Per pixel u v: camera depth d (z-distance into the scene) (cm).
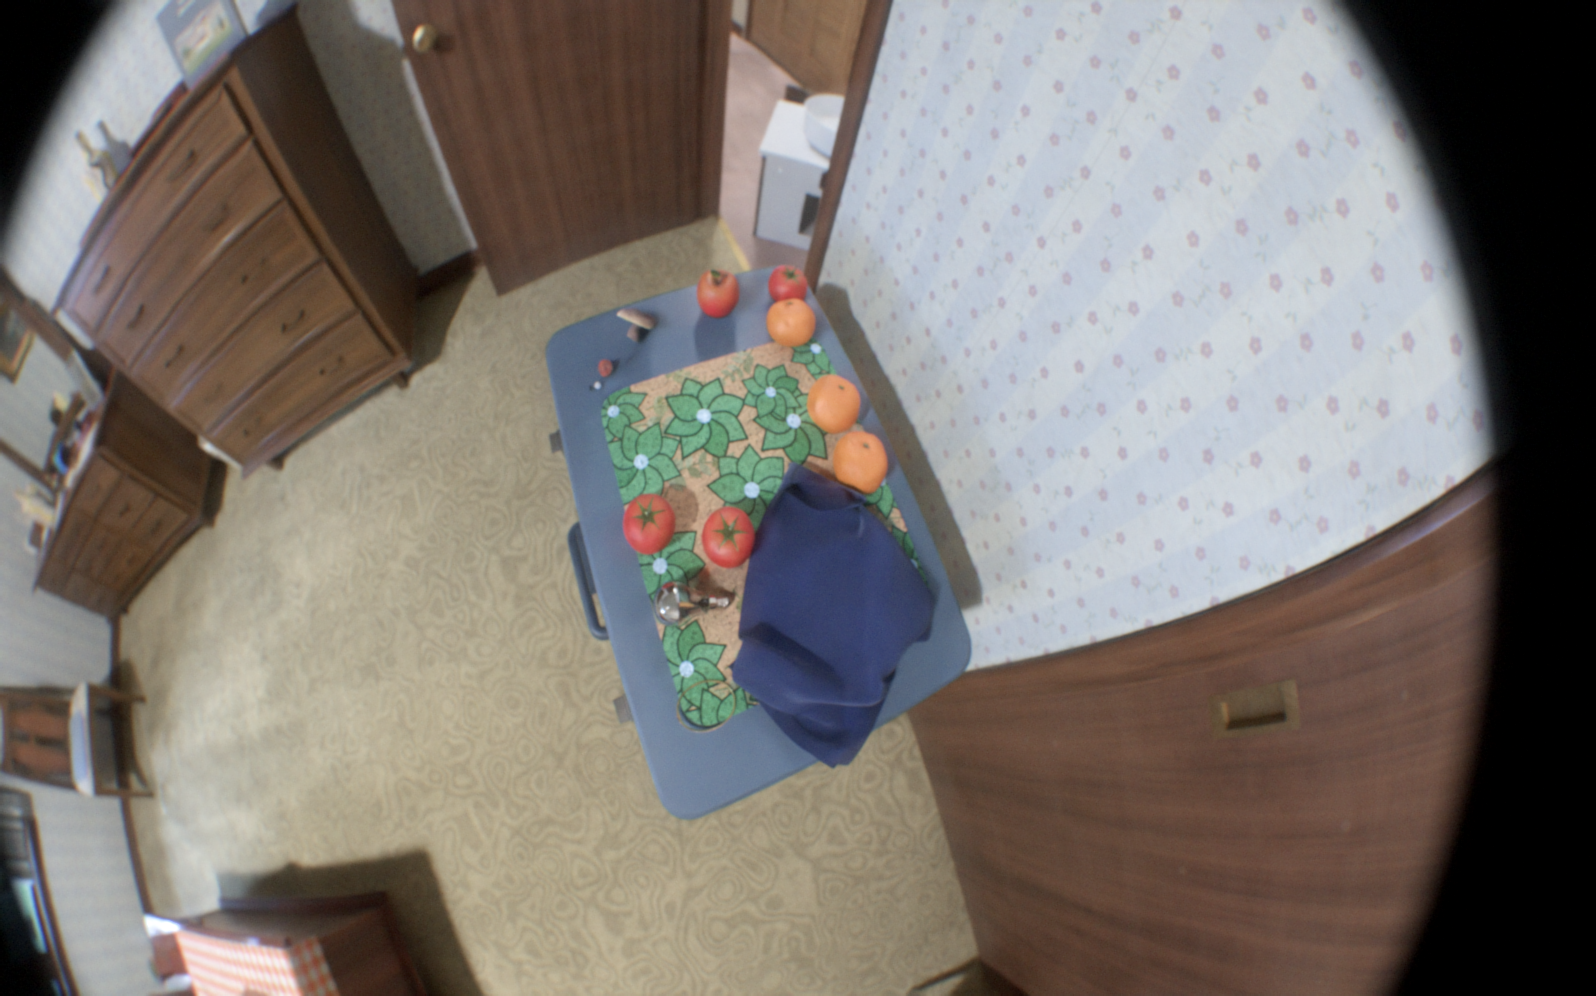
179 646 91.0
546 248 134.9
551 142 101.9
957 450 64.7
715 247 153.9
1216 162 13.1
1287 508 16.3
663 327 59.0
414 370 132.3
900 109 46.4
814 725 45.7
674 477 52.4
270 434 99.7
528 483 123.1
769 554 49.4
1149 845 36.3
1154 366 28.3
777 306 55.9
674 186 136.8
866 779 107.1
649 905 94.8
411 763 98.3
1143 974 32.5
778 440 54.7
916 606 46.3
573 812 100.1
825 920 95.9
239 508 111.9
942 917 96.1
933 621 50.2
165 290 37.5
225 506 111.2
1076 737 51.7
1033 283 40.0
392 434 124.9
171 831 64.6
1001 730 71.4
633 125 109.3
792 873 99.4
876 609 45.9
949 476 68.7
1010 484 55.1
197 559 103.0
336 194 71.2
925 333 62.9
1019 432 50.6
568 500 122.5
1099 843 46.8
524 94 84.4
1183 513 28.9
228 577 103.8
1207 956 20.9
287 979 35.4
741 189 166.4
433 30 54.3
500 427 127.6
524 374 133.3
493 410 129.1
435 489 120.7
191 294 46.0
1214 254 17.4
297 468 118.8
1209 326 20.7
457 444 125.2
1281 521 17.2
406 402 128.5
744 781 44.1
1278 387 15.1
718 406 55.4
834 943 93.9
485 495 121.3
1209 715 27.9
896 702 47.3
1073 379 39.4
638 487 51.8
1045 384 43.8
